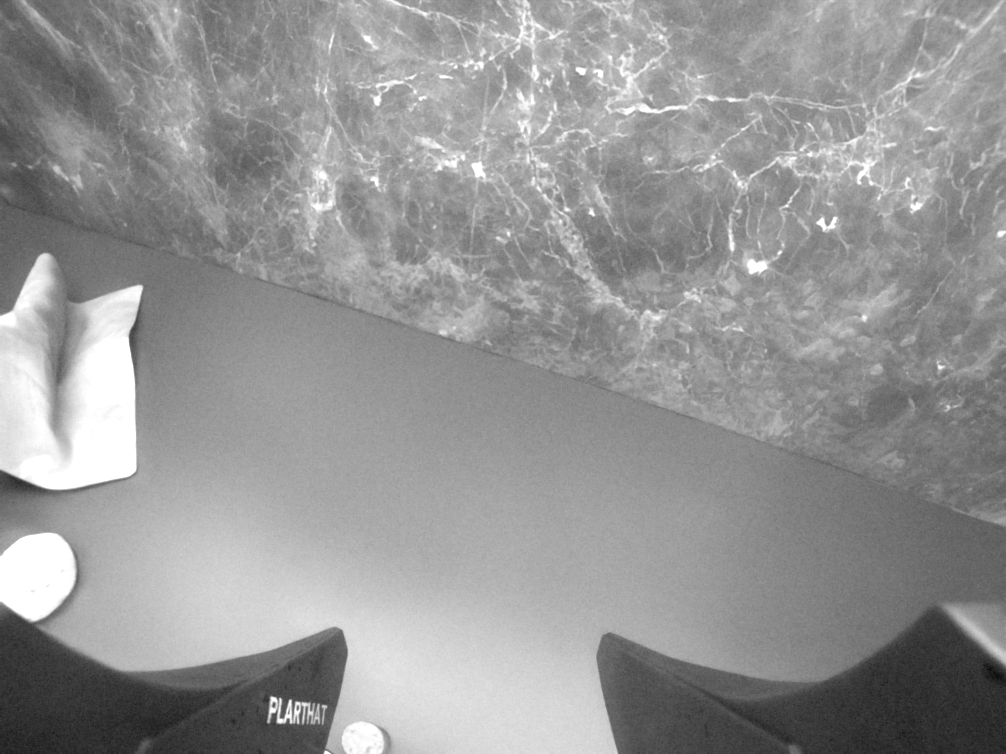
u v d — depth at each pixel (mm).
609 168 323
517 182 353
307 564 345
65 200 530
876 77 218
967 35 196
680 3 230
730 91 258
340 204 415
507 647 326
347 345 475
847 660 327
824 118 246
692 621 346
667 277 369
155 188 465
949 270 274
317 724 103
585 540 381
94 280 498
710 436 454
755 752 55
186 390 422
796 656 329
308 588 334
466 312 462
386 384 452
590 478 416
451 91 315
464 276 432
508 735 288
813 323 350
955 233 257
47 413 337
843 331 343
